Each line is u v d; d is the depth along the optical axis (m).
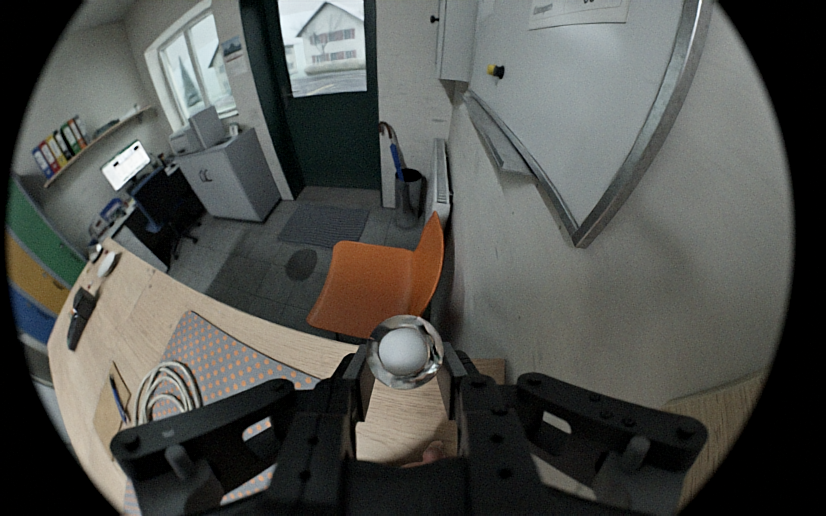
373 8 0.725
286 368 0.210
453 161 1.009
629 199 0.090
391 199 1.849
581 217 0.134
